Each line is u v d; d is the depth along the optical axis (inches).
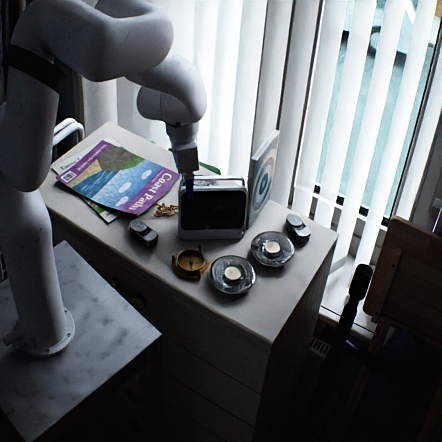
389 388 59.23
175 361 53.46
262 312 46.43
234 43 62.90
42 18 28.67
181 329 50.07
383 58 52.93
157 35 31.31
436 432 44.63
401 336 56.49
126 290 51.98
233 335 46.33
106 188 55.65
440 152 59.59
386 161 57.64
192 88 39.51
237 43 63.21
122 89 73.32
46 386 36.71
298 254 51.98
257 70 63.43
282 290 48.48
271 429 62.47
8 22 63.14
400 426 61.44
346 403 69.18
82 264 45.98
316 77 56.98
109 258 50.81
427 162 61.24
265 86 61.33
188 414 57.67
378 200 60.99
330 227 72.93
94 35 27.41
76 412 36.47
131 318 42.49
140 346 40.64
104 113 76.77
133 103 72.21
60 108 75.38
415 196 60.30
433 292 55.05
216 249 51.36
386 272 57.16
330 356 57.45
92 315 42.17
